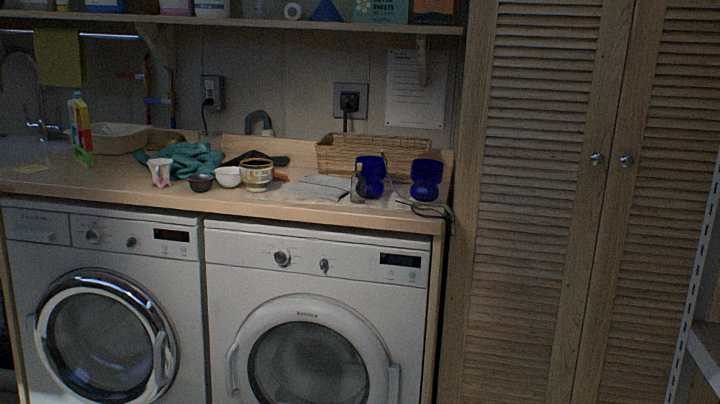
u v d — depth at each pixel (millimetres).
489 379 1739
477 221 1612
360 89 1989
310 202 1458
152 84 2159
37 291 1696
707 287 1050
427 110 1982
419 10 1749
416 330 1491
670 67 1412
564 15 1431
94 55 2172
